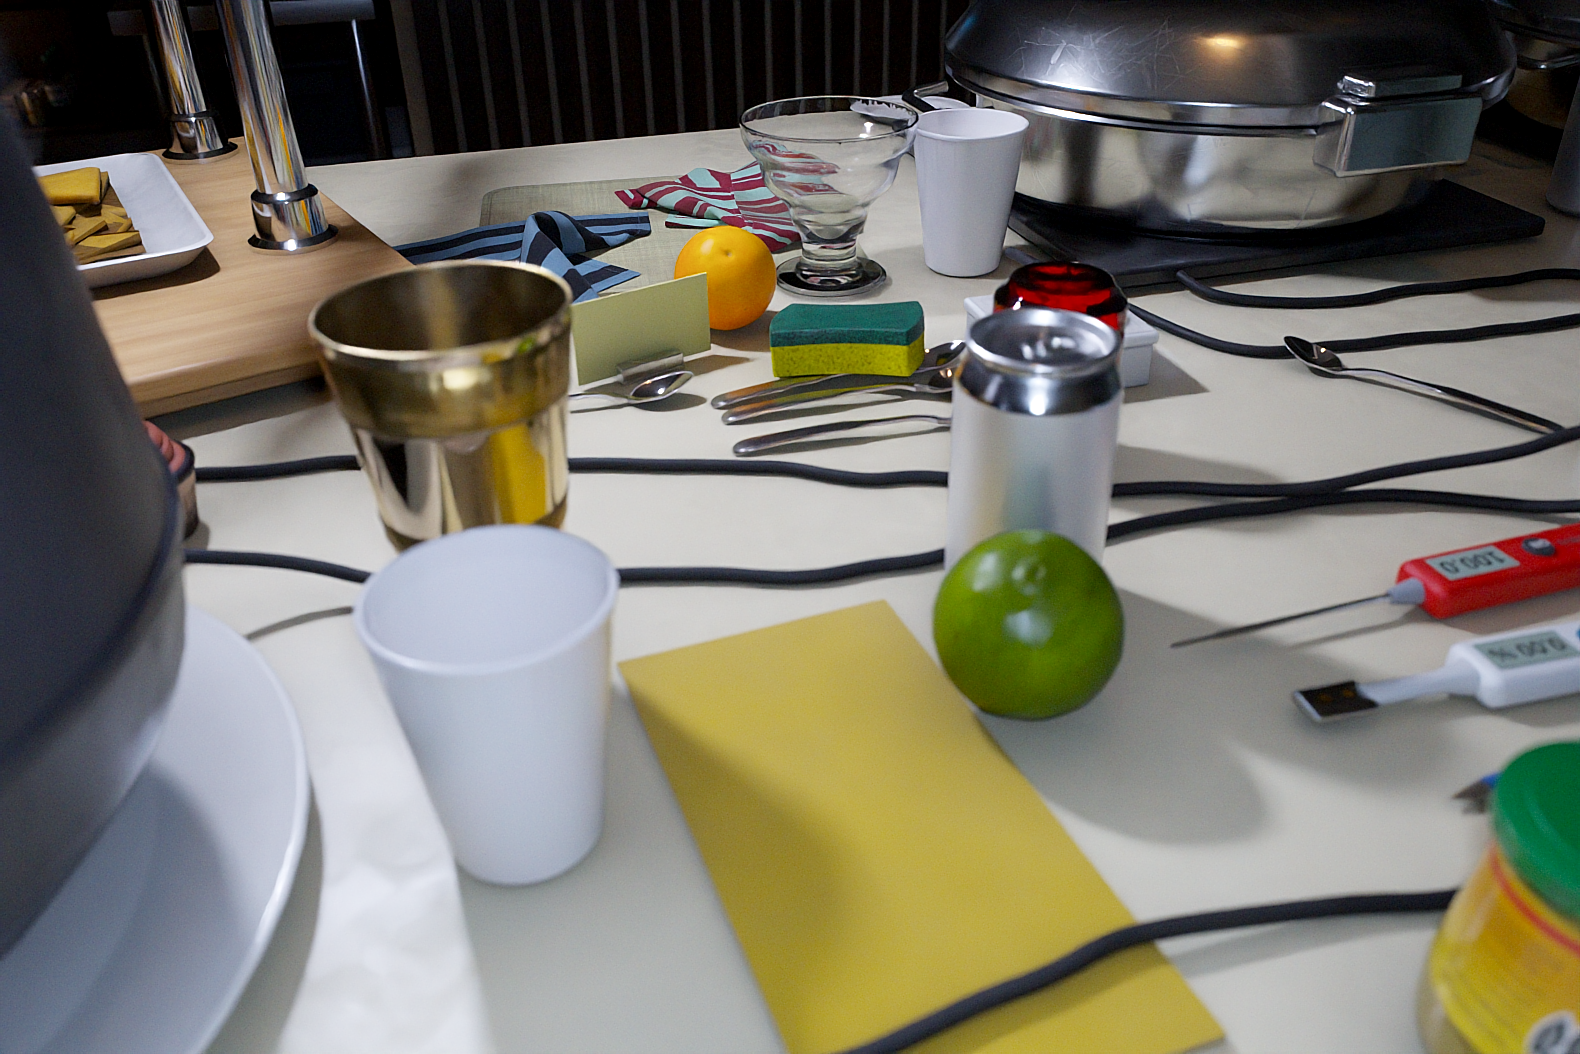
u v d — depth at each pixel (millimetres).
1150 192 892
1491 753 476
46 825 320
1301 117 820
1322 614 538
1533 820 311
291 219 860
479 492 450
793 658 527
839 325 744
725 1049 375
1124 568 587
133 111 4357
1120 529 606
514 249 964
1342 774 468
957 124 912
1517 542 568
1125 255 888
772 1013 379
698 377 773
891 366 737
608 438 707
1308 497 625
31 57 4549
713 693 509
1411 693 493
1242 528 614
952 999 383
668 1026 382
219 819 440
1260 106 818
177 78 1039
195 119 1053
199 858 426
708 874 428
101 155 4424
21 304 316
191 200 976
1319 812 452
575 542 424
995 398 491
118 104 4335
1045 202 952
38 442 315
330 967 403
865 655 527
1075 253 894
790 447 694
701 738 487
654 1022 383
